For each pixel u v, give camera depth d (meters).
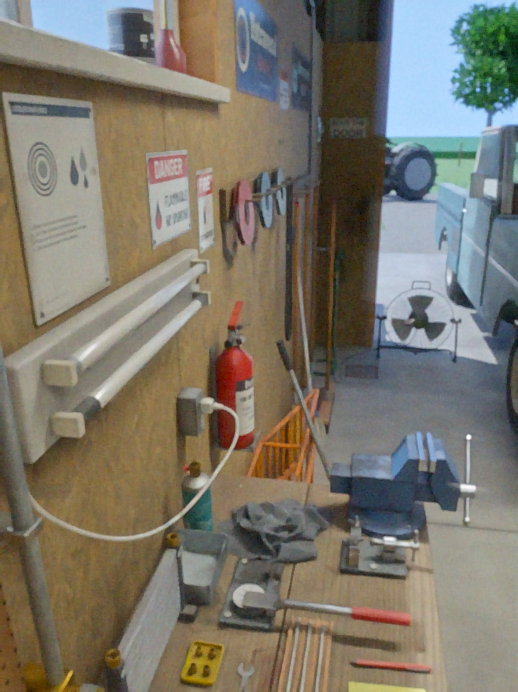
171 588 1.013
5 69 0.641
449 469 1.261
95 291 0.882
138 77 0.931
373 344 5.092
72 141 0.788
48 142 0.729
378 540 1.218
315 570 1.213
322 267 4.878
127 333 0.853
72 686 0.729
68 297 0.803
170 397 1.274
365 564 1.212
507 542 2.604
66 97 0.773
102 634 0.986
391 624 1.075
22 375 0.654
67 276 0.797
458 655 2.039
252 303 2.135
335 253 4.699
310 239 4.098
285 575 1.201
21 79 0.672
